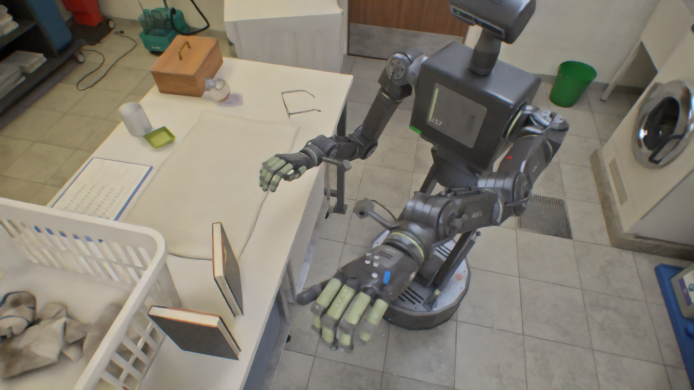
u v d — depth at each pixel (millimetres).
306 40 2224
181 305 1016
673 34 2332
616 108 3079
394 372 1797
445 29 3122
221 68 1701
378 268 466
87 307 1001
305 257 2009
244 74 1676
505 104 945
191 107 1528
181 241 1134
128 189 1253
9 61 2927
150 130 1436
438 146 1253
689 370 1806
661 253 2211
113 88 3107
